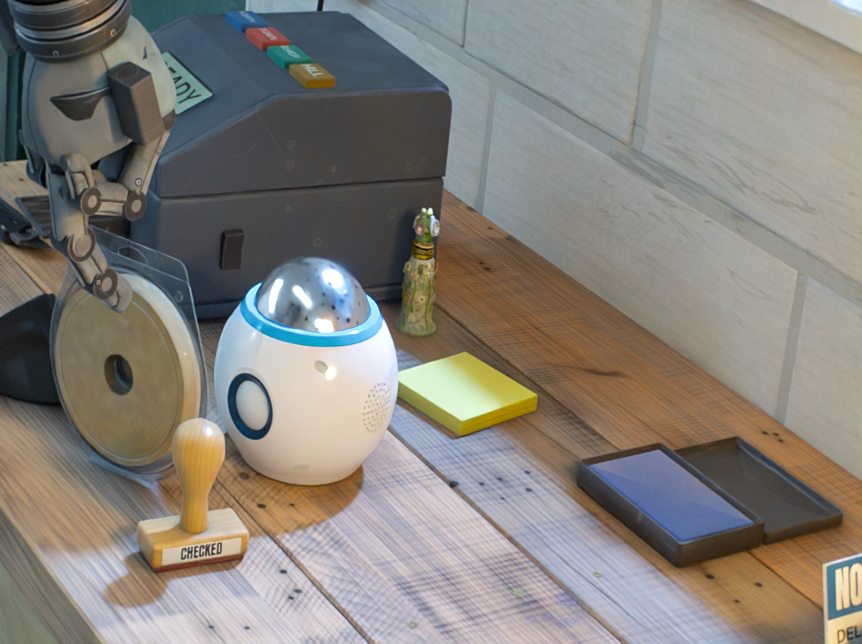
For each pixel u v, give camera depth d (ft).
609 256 5.337
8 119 10.148
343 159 4.899
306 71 4.888
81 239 3.474
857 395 4.602
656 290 5.185
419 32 6.016
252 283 4.896
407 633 3.788
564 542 4.161
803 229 4.700
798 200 4.703
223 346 4.211
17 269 5.034
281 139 4.800
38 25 3.268
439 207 5.079
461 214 5.732
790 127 4.700
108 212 3.454
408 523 4.153
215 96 4.851
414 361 4.839
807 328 4.719
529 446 4.521
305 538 4.050
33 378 4.406
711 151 4.945
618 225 5.291
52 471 4.167
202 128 4.744
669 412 4.759
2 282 4.956
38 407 4.406
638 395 4.820
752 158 4.822
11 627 4.236
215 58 5.008
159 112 3.323
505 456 4.465
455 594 3.931
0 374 4.401
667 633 3.898
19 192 5.484
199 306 4.852
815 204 4.657
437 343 4.945
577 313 5.209
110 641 3.648
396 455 4.408
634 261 5.250
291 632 3.744
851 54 4.511
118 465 4.150
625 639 3.862
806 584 4.126
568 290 5.336
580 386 4.826
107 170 3.494
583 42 5.332
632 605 3.974
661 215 5.138
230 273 4.858
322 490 4.231
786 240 4.756
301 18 5.354
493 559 4.066
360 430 4.163
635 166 5.212
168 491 4.151
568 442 4.561
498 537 4.147
